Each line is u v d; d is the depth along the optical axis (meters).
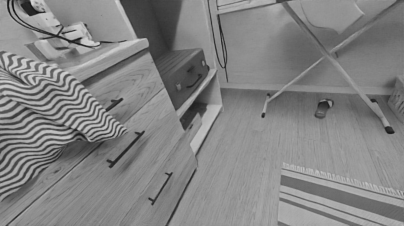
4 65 0.315
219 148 1.230
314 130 1.164
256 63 1.573
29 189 0.348
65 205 0.410
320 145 1.060
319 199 0.820
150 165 0.667
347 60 1.245
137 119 0.579
